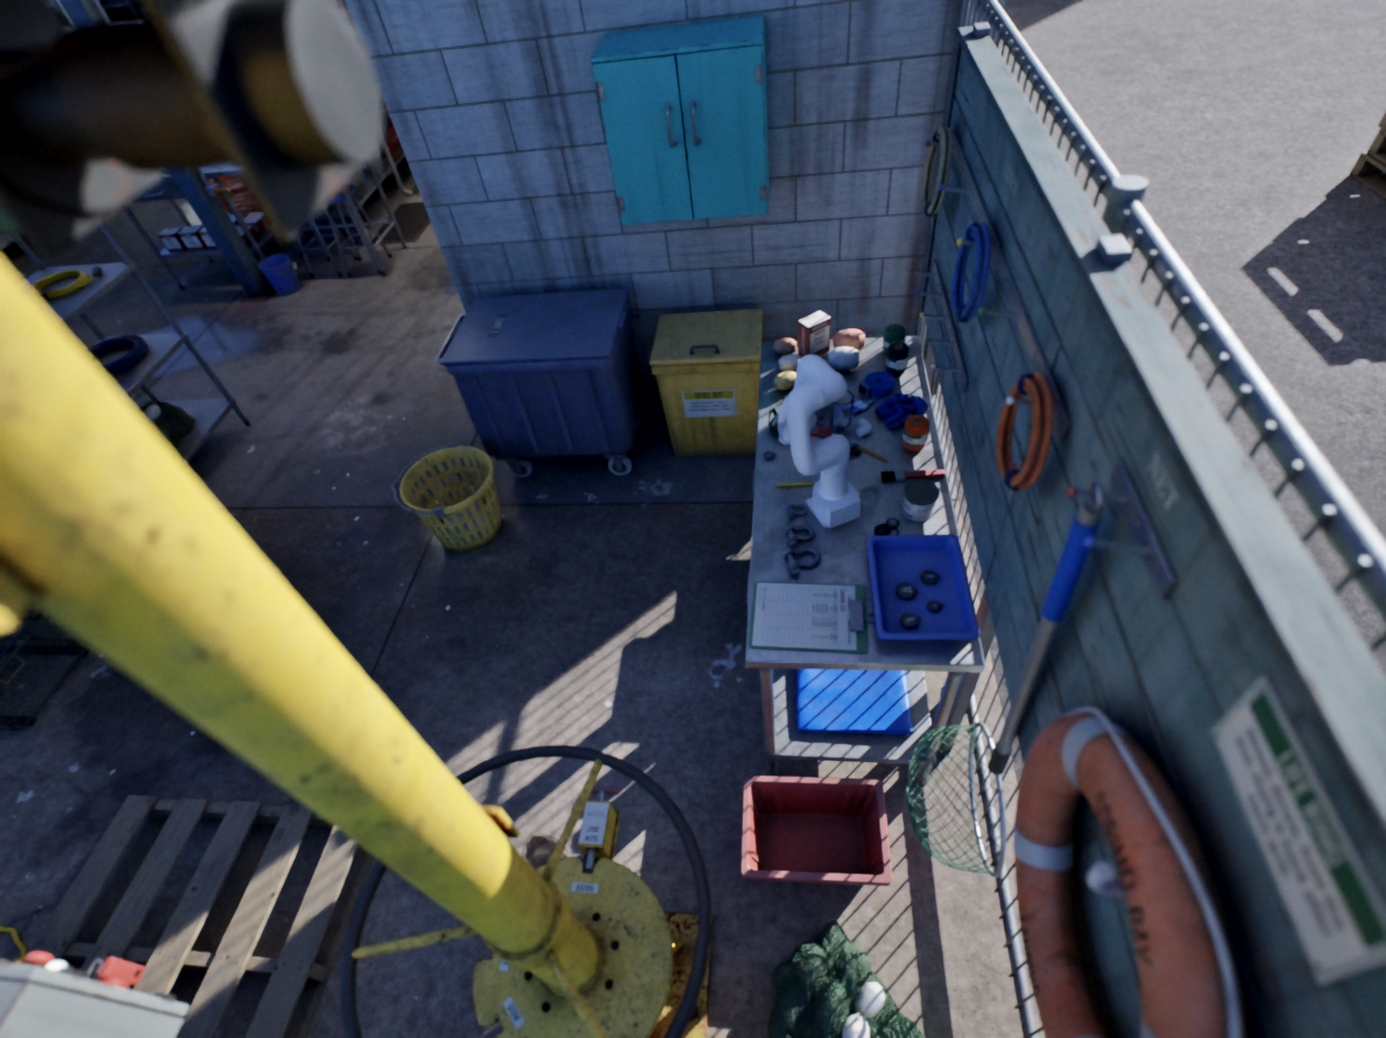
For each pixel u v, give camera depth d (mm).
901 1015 2037
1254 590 756
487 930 1228
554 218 3379
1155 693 997
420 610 3336
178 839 2574
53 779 2967
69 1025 1075
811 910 2299
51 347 459
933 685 2771
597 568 3377
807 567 2116
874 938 2225
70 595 515
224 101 529
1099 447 1179
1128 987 1083
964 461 2125
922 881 2316
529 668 3050
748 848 2262
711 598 3180
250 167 554
